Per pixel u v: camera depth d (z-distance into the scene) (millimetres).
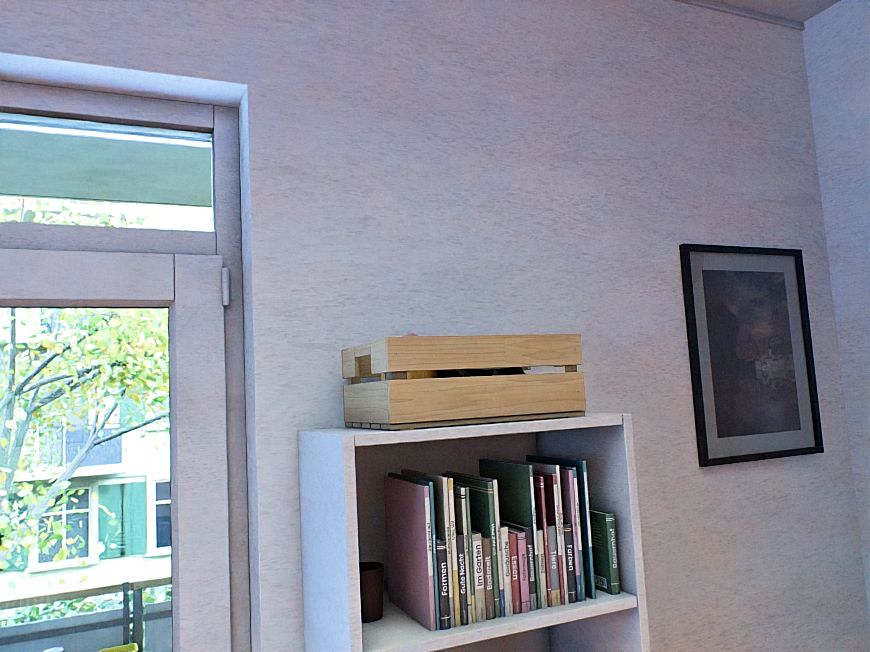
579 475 1330
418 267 1574
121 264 1416
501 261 1664
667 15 1985
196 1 1440
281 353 1425
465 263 1624
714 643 1788
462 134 1662
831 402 2071
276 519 1382
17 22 1298
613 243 1808
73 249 1400
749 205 2029
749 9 2119
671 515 1781
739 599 1839
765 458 1907
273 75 1488
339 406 1461
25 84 1400
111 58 1358
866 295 2029
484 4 1732
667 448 1801
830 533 2005
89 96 1446
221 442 1454
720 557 1830
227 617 1419
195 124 1527
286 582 1376
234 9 1470
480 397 1235
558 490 1295
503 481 1365
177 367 1437
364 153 1553
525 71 1759
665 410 1813
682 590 1767
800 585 1934
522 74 1754
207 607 1406
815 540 1978
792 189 2112
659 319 1841
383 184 1563
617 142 1854
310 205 1488
